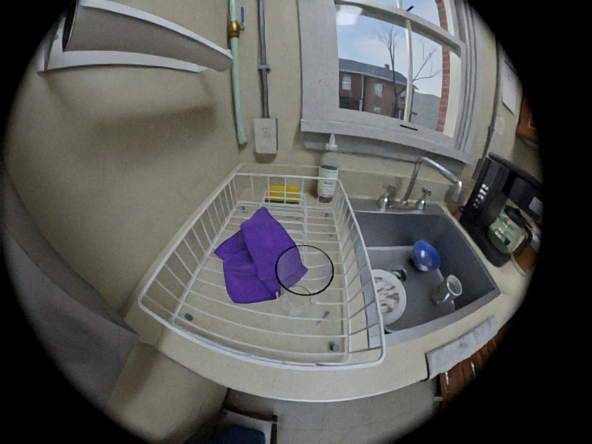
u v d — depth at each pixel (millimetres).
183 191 287
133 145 158
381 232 465
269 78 399
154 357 133
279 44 329
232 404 318
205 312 201
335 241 356
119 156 138
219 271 298
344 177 506
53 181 50
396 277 391
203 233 333
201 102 300
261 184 591
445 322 101
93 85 70
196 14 170
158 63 151
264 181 582
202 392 211
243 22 293
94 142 97
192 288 256
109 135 116
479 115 186
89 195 98
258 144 483
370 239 490
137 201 176
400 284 337
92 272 89
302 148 506
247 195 563
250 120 487
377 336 146
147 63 131
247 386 107
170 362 164
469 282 161
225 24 283
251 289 242
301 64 356
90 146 92
